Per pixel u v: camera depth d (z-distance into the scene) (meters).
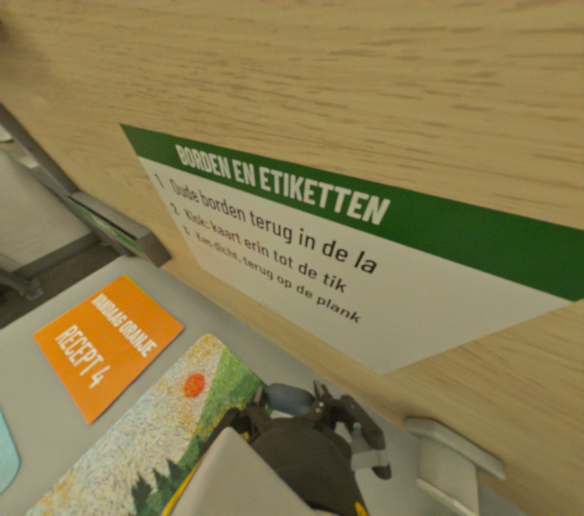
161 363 0.386
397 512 0.257
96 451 0.300
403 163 0.067
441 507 0.260
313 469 0.081
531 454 0.144
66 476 0.282
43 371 0.379
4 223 1.422
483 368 0.112
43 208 1.558
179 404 0.339
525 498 0.206
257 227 0.143
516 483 0.193
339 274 0.127
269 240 0.146
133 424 0.321
